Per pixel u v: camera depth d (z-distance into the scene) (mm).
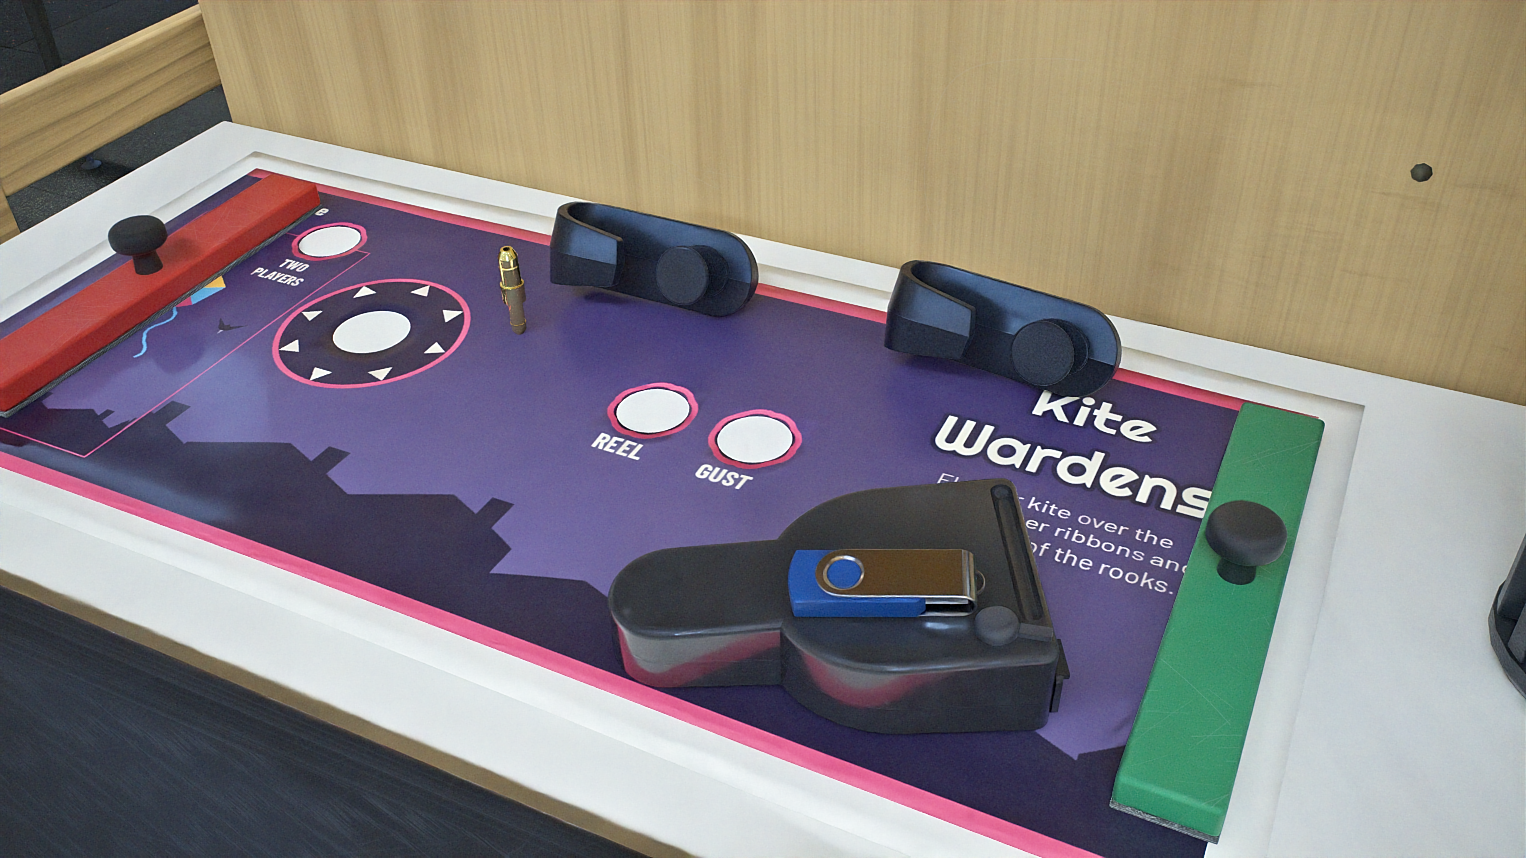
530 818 323
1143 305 576
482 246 639
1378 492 483
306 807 327
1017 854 367
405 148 719
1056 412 524
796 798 383
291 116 744
